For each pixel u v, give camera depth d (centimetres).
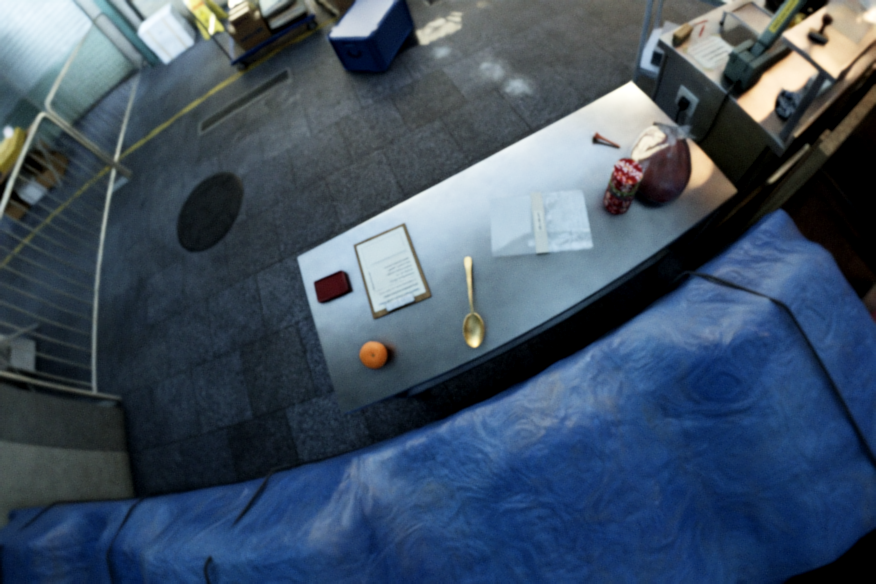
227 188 250.8
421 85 243.9
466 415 69.9
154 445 164.6
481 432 65.0
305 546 43.4
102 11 355.2
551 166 103.6
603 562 40.7
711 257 113.2
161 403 178.3
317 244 204.0
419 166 210.3
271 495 65.4
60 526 64.7
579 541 44.6
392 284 99.6
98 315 231.5
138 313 219.2
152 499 79.3
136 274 239.1
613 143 99.8
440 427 69.9
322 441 147.4
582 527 45.9
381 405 150.0
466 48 250.6
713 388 46.4
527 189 102.3
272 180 240.7
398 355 89.5
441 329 89.9
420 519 58.4
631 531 42.1
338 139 240.9
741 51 78.3
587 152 102.1
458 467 63.3
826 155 53.0
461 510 58.3
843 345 35.8
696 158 89.7
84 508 74.2
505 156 110.0
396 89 249.0
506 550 49.3
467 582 49.1
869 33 48.0
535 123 201.7
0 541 53.3
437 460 65.8
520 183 104.0
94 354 186.9
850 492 23.5
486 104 219.1
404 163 214.5
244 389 170.8
